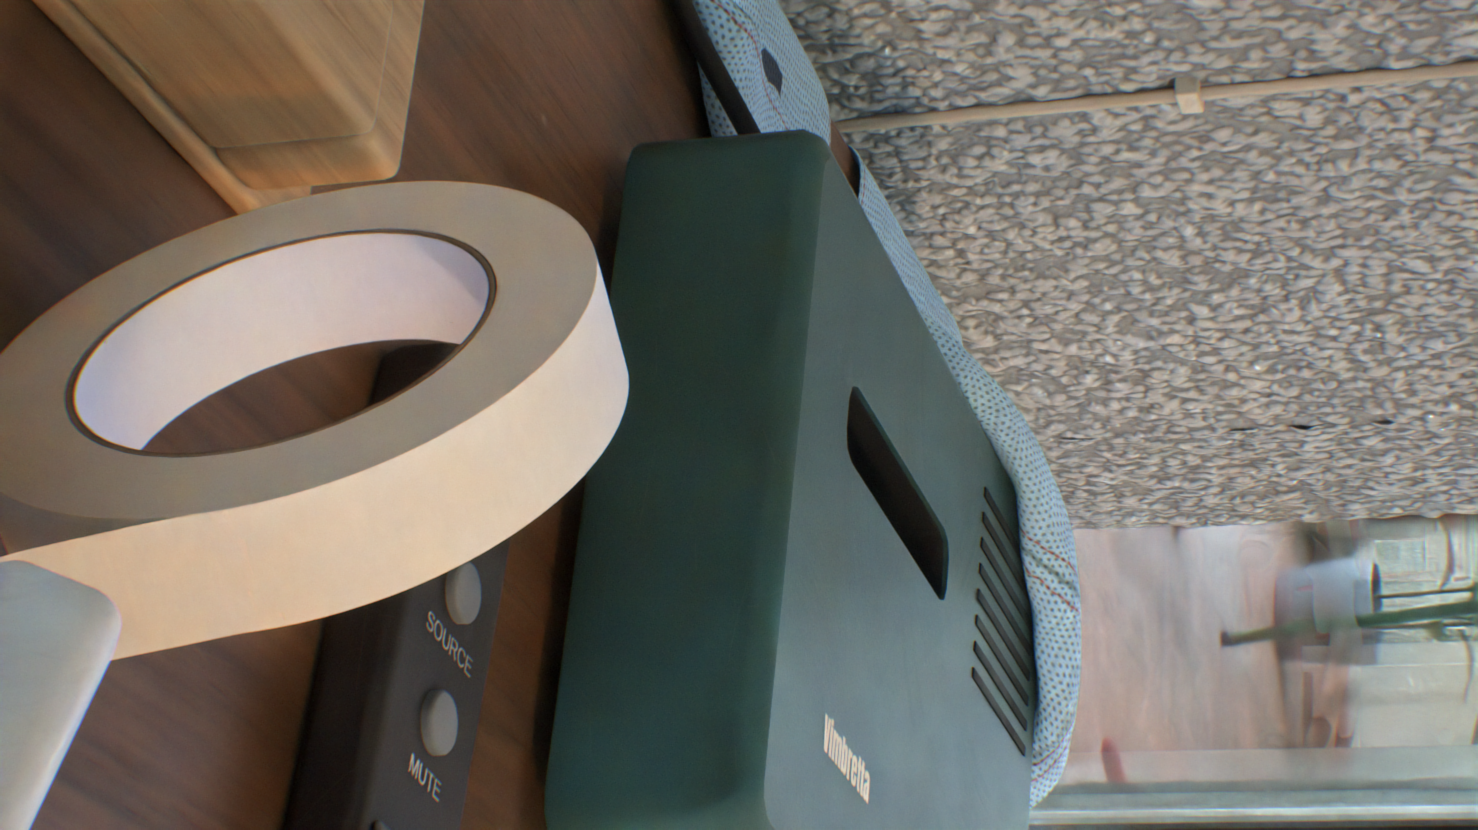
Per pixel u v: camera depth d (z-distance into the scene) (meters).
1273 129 1.031
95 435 0.452
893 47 1.002
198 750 0.538
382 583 0.433
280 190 0.567
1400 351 1.174
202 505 0.426
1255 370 1.198
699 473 0.697
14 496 0.440
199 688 0.539
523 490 0.441
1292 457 1.273
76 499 0.435
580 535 0.699
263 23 0.497
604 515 0.699
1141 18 0.973
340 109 0.522
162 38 0.504
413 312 0.499
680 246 0.727
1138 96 1.013
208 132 0.533
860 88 1.028
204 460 0.437
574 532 0.714
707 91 0.810
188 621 0.433
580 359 0.449
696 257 0.725
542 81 0.711
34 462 0.448
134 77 0.519
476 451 0.433
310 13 0.507
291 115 0.525
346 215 0.501
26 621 0.283
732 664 0.671
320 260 0.497
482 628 0.618
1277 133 1.033
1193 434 1.262
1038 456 0.889
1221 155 1.049
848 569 0.733
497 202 0.492
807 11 0.984
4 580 0.285
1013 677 0.884
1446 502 1.302
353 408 0.605
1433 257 1.103
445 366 0.446
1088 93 1.020
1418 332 1.161
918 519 0.817
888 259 0.783
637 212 0.736
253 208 0.559
